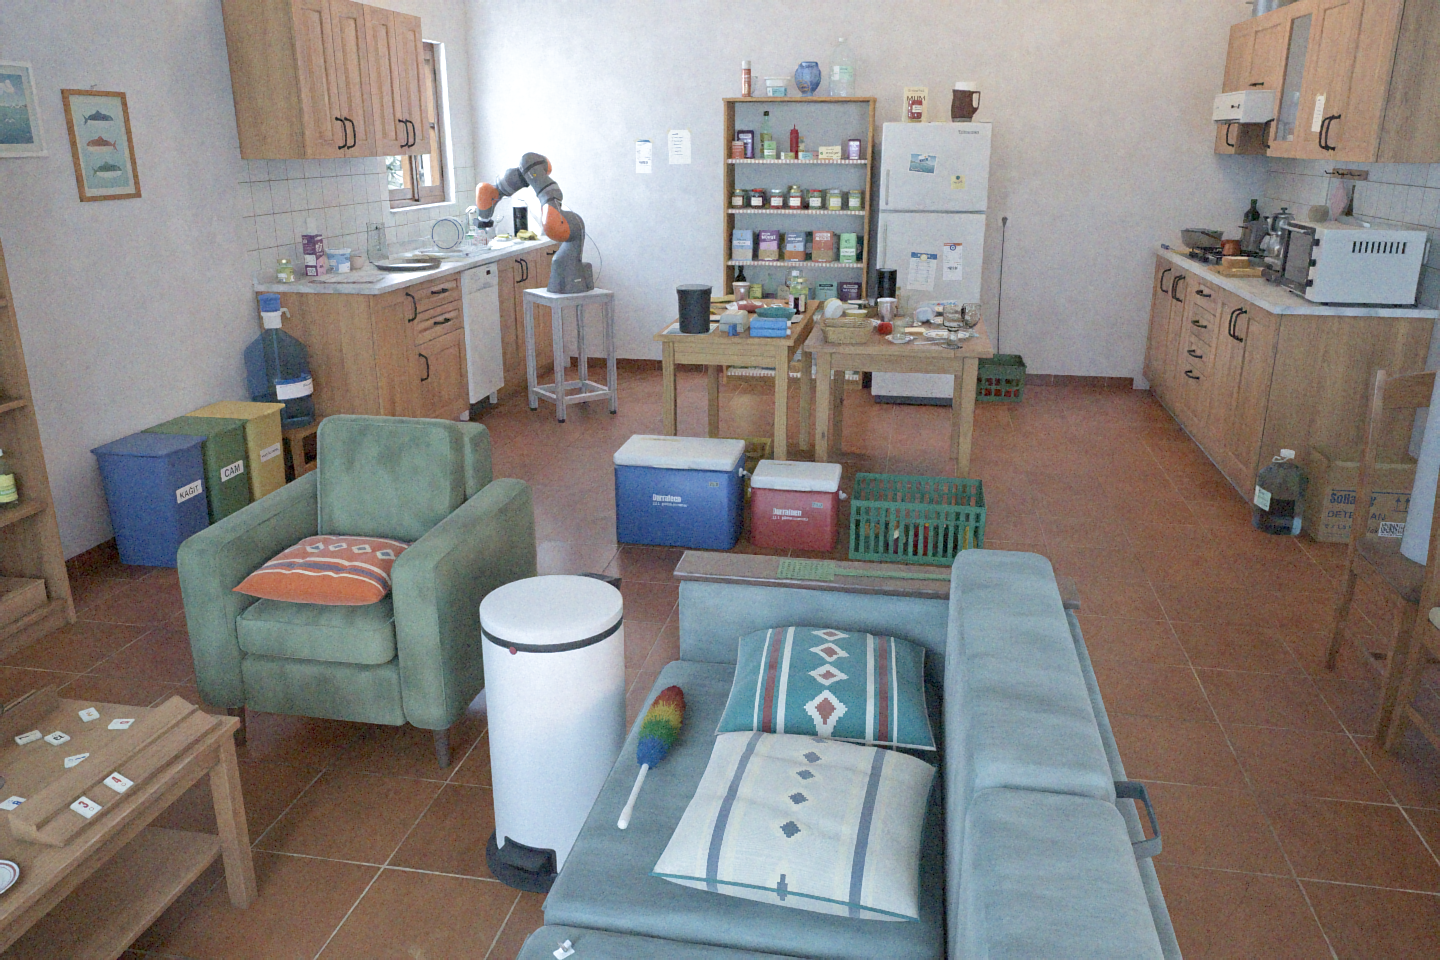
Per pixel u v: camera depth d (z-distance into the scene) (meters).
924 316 4.820
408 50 5.538
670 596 3.767
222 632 2.671
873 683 2.020
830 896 1.546
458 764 2.760
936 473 5.140
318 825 2.516
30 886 1.670
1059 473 5.139
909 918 1.508
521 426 5.973
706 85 6.789
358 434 2.927
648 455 4.140
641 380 7.097
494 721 2.277
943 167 5.990
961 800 1.501
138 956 2.115
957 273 6.146
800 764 1.742
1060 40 6.343
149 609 3.665
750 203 6.935
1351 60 4.323
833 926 1.593
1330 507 4.227
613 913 1.631
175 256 4.375
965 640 1.819
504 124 7.100
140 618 3.596
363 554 2.695
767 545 4.213
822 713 1.970
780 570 2.381
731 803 1.658
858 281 6.956
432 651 2.568
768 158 6.561
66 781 1.860
